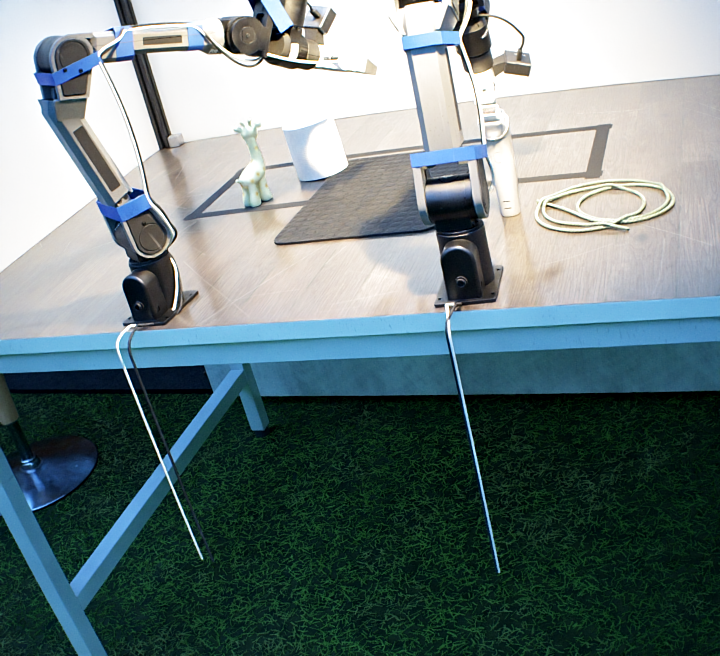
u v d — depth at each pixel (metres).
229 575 2.225
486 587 2.000
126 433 2.926
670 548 1.961
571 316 1.197
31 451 2.783
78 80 1.268
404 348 1.308
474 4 1.457
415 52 1.175
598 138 1.708
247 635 2.031
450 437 2.520
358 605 2.041
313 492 2.445
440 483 2.357
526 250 1.357
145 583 2.263
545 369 2.550
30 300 1.650
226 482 2.572
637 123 1.739
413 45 1.169
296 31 1.467
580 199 1.463
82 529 2.521
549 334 1.230
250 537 2.337
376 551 2.187
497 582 2.005
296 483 2.496
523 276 1.287
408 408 2.741
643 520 2.060
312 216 1.666
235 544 2.325
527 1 1.960
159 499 2.216
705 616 1.769
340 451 2.581
